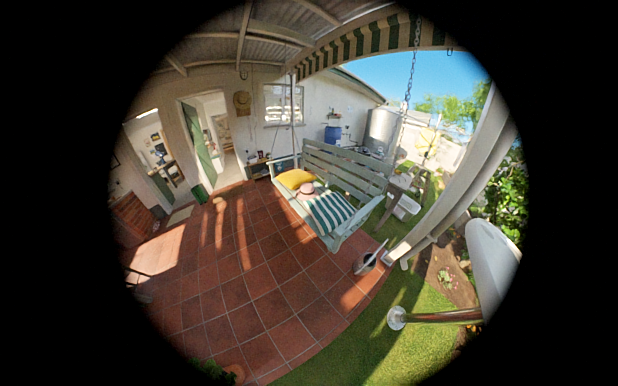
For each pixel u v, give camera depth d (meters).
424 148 2.083
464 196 0.325
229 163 3.329
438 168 3.545
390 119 2.604
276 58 0.958
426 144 1.993
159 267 0.481
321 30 0.440
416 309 0.525
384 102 3.257
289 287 0.797
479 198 1.256
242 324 0.459
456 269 0.684
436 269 0.781
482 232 0.182
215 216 1.358
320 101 2.271
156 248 0.622
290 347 0.390
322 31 0.456
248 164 1.903
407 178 1.020
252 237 1.176
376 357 0.293
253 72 1.089
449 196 0.392
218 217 1.351
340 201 0.926
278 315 0.588
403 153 5.045
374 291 0.754
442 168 3.400
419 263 0.898
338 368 0.264
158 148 1.652
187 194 1.762
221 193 1.832
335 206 0.873
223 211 1.462
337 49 0.546
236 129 1.562
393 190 0.939
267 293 0.724
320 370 0.253
